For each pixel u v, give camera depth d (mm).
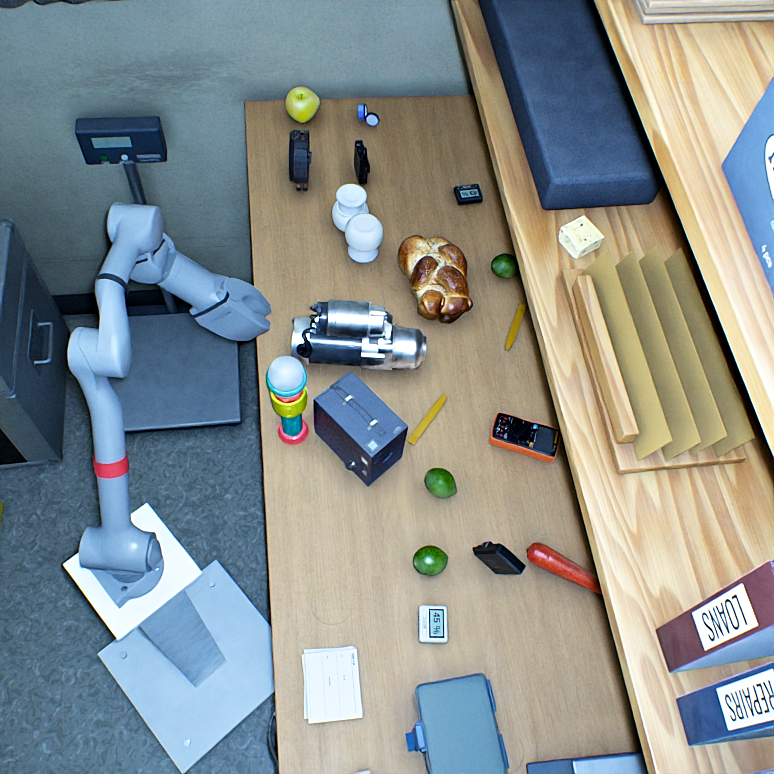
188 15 1707
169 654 1661
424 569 1321
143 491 2289
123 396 2366
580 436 820
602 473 801
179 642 1652
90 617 2105
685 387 821
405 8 1761
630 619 729
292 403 1323
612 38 644
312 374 1534
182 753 1952
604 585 751
